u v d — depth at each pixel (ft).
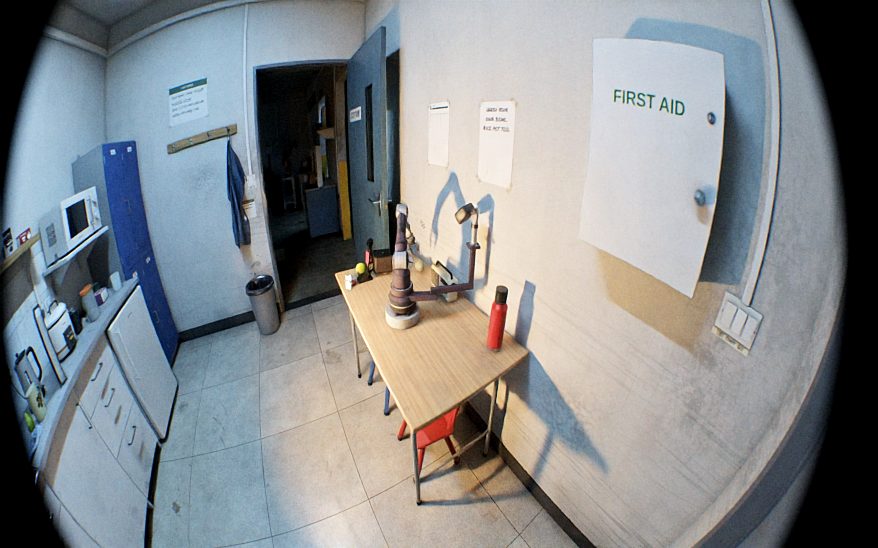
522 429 3.732
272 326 7.171
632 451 1.985
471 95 3.554
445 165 4.484
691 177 1.055
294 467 3.963
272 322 7.148
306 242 13.692
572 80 2.139
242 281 7.100
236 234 6.269
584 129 2.176
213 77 4.814
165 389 3.920
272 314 7.110
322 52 6.397
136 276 3.839
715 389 1.135
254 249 7.087
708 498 0.939
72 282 1.684
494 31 2.852
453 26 3.503
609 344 2.288
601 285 2.323
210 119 5.171
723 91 0.651
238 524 2.706
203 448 3.643
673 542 1.176
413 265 5.604
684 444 1.384
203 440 3.796
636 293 1.956
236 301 7.126
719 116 0.739
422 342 3.586
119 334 2.489
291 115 23.686
